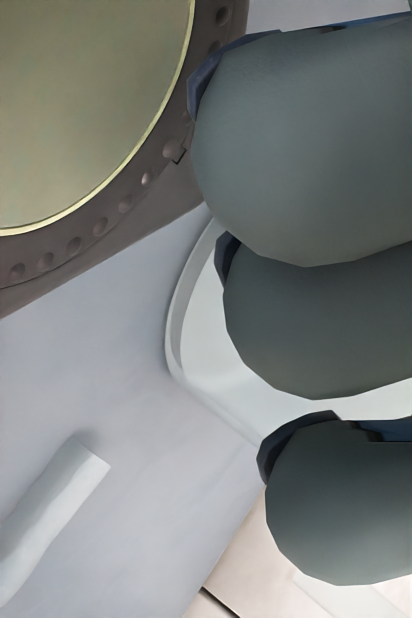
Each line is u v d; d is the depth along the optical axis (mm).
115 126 185
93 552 307
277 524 147
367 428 149
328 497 142
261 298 128
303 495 144
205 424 318
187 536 351
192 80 113
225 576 388
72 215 189
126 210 199
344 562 143
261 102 100
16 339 229
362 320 125
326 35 100
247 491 369
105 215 196
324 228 102
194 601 395
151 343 271
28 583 287
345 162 98
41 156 175
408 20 97
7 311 190
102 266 238
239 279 131
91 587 317
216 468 340
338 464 143
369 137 97
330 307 125
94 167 187
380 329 126
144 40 179
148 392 283
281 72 99
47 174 178
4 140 167
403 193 99
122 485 299
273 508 148
